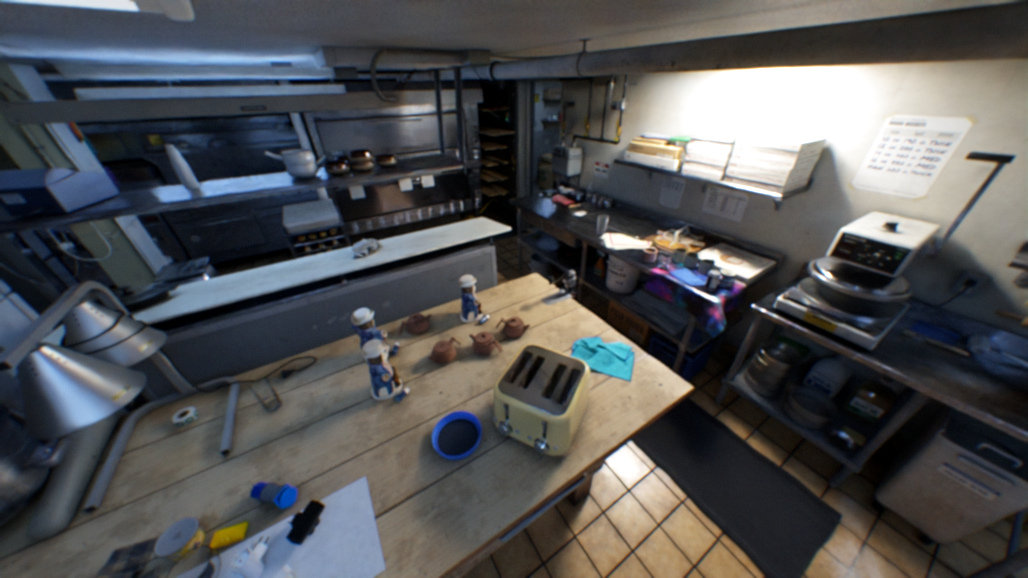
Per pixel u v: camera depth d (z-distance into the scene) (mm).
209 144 3714
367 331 1440
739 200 2272
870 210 1741
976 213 1460
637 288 2784
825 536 1600
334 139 3497
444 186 4395
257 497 985
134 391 915
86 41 994
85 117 1096
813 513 1689
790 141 1674
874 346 1486
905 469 1515
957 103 1417
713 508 1716
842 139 1751
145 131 3652
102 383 862
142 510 987
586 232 2717
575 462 1092
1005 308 1470
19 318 1503
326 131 3428
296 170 1458
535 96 6474
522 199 3517
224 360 1542
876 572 1489
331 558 879
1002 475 1253
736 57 763
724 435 2067
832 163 1813
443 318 1777
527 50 1494
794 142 1661
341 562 871
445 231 2229
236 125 4028
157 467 1099
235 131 3954
